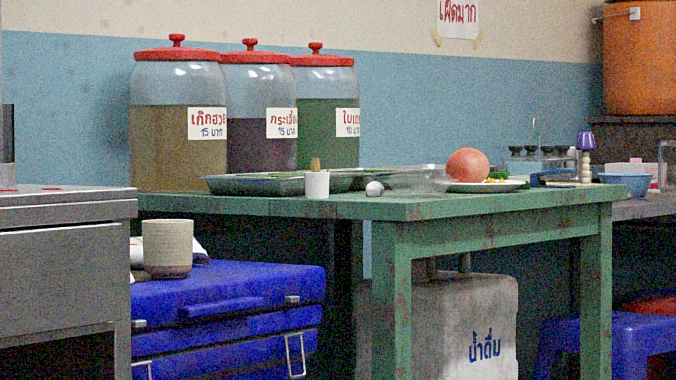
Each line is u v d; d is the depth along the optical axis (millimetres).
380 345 2667
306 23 3602
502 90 4338
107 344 2068
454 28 4123
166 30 3217
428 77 4029
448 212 2721
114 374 2064
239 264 2710
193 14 3284
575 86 4690
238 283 2473
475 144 4227
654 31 4516
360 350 3265
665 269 5246
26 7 2905
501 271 4356
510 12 4363
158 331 2336
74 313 1974
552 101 4575
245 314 2501
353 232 3642
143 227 2451
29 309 1912
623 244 4981
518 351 4445
